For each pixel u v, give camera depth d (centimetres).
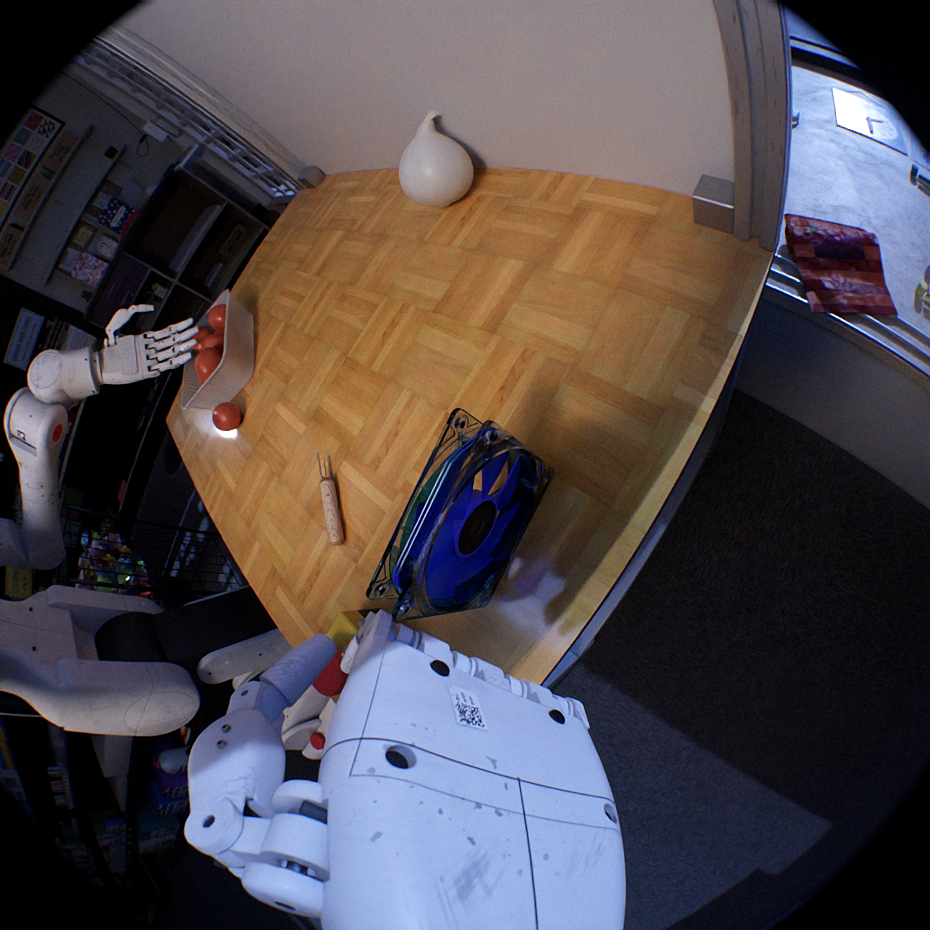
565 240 35.3
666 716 75.6
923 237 30.2
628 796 72.9
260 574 45.2
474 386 36.3
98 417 227.8
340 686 26.4
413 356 40.8
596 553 27.9
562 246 35.3
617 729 80.1
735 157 19.1
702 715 71.5
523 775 7.2
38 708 26.9
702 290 27.8
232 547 49.4
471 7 19.1
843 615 60.4
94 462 237.3
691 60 15.6
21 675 26.0
